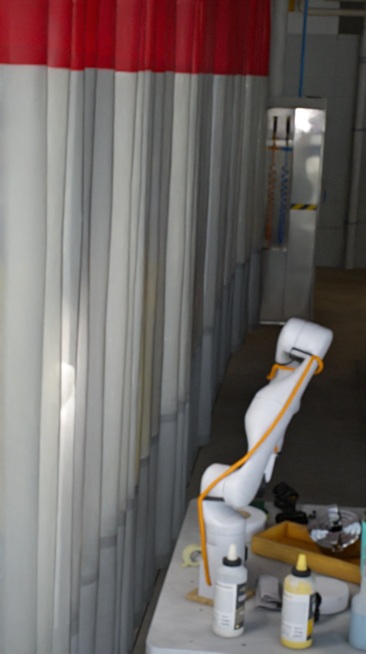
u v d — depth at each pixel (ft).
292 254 30.310
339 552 9.875
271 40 29.978
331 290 35.898
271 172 30.365
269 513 11.037
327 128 39.415
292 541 10.304
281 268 30.420
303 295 30.516
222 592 8.499
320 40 38.808
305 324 9.370
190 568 9.750
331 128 39.402
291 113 29.982
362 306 33.529
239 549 9.018
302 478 18.976
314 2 38.561
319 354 9.293
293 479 18.915
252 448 8.910
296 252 30.287
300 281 30.443
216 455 19.986
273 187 30.122
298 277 30.425
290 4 38.532
